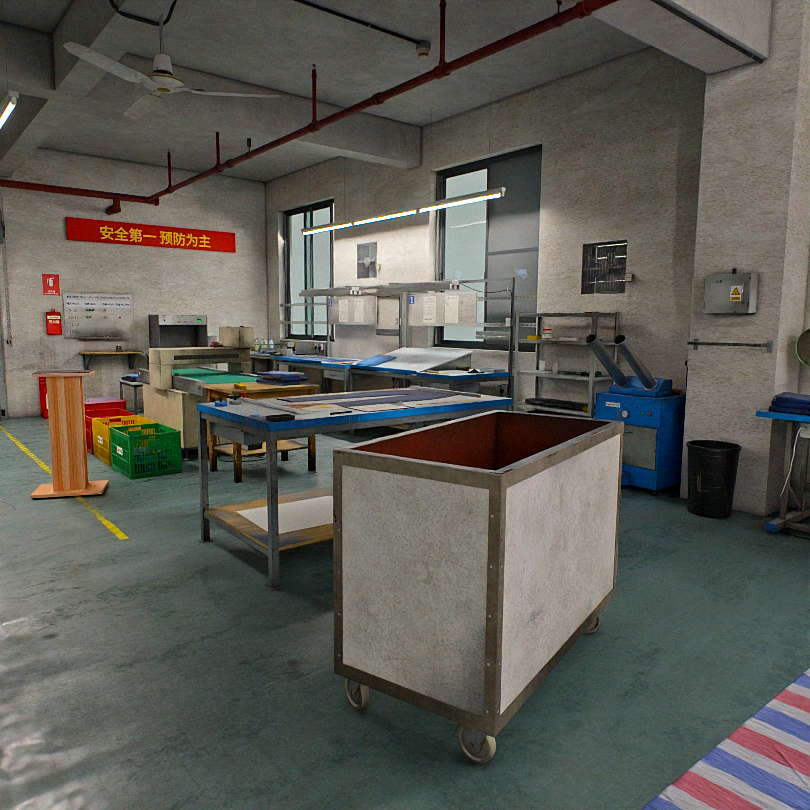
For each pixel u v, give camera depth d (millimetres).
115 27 3983
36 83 5015
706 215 4555
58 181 8557
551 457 1998
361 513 1995
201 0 4498
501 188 6039
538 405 5955
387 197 7972
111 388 9233
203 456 3764
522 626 1915
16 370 8476
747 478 4466
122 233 9092
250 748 1982
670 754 1967
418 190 7514
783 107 4127
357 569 2026
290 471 5620
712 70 4384
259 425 3134
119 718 2126
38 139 6483
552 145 6010
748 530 4103
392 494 1920
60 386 4728
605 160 5592
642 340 5442
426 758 1942
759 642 2662
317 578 3292
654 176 5255
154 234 9364
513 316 6483
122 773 1869
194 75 5753
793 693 2296
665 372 5302
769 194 4227
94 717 2131
